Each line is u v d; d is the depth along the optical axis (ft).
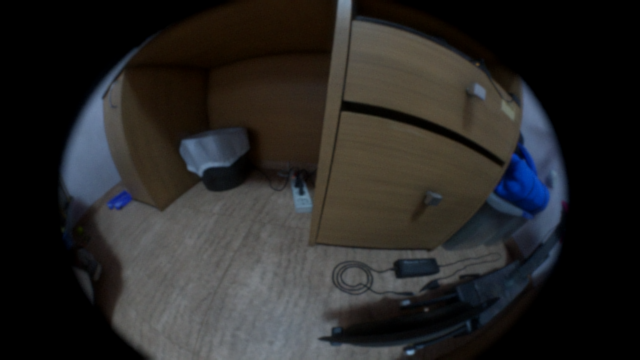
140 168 0.923
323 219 0.972
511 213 0.543
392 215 0.872
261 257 1.112
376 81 0.375
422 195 0.730
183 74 0.781
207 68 1.047
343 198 0.824
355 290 0.893
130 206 1.300
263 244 1.233
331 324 0.655
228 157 1.532
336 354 0.424
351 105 1.038
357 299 0.832
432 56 0.188
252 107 1.677
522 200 0.469
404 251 1.228
